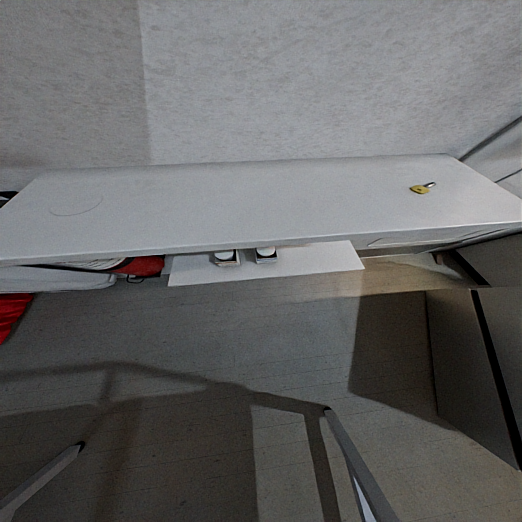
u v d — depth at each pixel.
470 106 0.186
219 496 0.557
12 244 0.144
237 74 0.141
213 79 0.143
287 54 0.132
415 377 0.747
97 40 0.116
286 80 0.148
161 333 0.839
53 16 0.105
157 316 0.886
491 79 0.162
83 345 0.805
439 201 0.184
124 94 0.147
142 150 0.201
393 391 0.719
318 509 0.544
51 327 0.850
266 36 0.122
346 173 0.215
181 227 0.157
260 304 0.929
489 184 0.204
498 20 0.125
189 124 0.177
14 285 0.505
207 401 0.693
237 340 0.825
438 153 0.252
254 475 0.583
